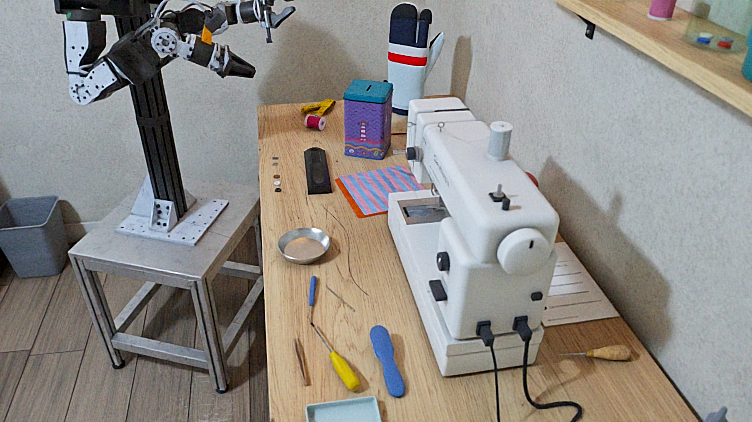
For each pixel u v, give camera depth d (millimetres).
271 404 800
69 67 1171
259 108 1635
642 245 918
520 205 721
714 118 738
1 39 1836
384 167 1364
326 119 1581
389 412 793
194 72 2024
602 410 799
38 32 1847
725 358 753
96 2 1127
